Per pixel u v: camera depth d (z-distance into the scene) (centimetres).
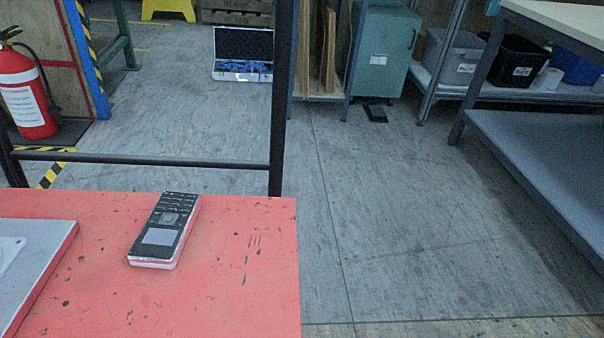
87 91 175.3
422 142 197.0
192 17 333.9
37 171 149.0
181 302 40.3
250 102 216.5
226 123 194.1
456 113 230.6
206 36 307.5
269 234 49.6
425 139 200.0
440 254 132.6
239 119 198.9
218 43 247.5
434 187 165.2
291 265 45.7
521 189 170.2
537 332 110.6
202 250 46.3
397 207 151.6
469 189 166.4
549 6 147.1
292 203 55.1
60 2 149.9
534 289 123.7
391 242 135.2
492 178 175.4
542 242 142.7
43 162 154.0
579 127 177.1
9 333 35.0
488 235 143.0
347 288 117.1
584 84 223.4
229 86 231.8
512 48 227.6
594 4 246.0
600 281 129.3
